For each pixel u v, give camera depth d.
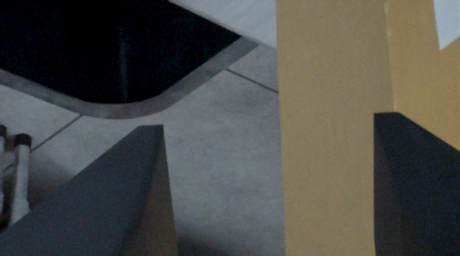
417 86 0.294
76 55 0.846
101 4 0.874
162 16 0.855
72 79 0.836
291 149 0.333
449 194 0.067
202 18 0.817
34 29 0.832
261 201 2.489
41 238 0.065
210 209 2.513
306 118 0.331
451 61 0.286
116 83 0.848
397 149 0.074
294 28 0.348
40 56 0.826
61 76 0.831
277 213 2.531
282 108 0.342
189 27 0.826
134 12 0.872
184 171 2.388
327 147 0.319
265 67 2.109
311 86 0.333
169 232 0.082
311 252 0.313
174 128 2.262
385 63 0.308
